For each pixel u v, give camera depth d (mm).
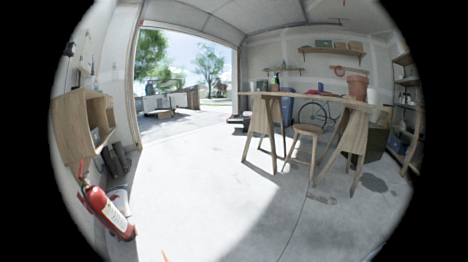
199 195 713
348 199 458
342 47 1240
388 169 436
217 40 2008
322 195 601
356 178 450
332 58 1633
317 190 665
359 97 434
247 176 951
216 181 883
